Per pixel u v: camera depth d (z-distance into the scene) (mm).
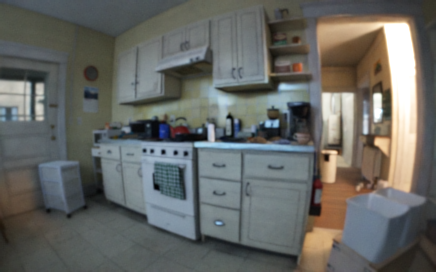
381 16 1135
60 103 2120
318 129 1539
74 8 1759
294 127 1323
